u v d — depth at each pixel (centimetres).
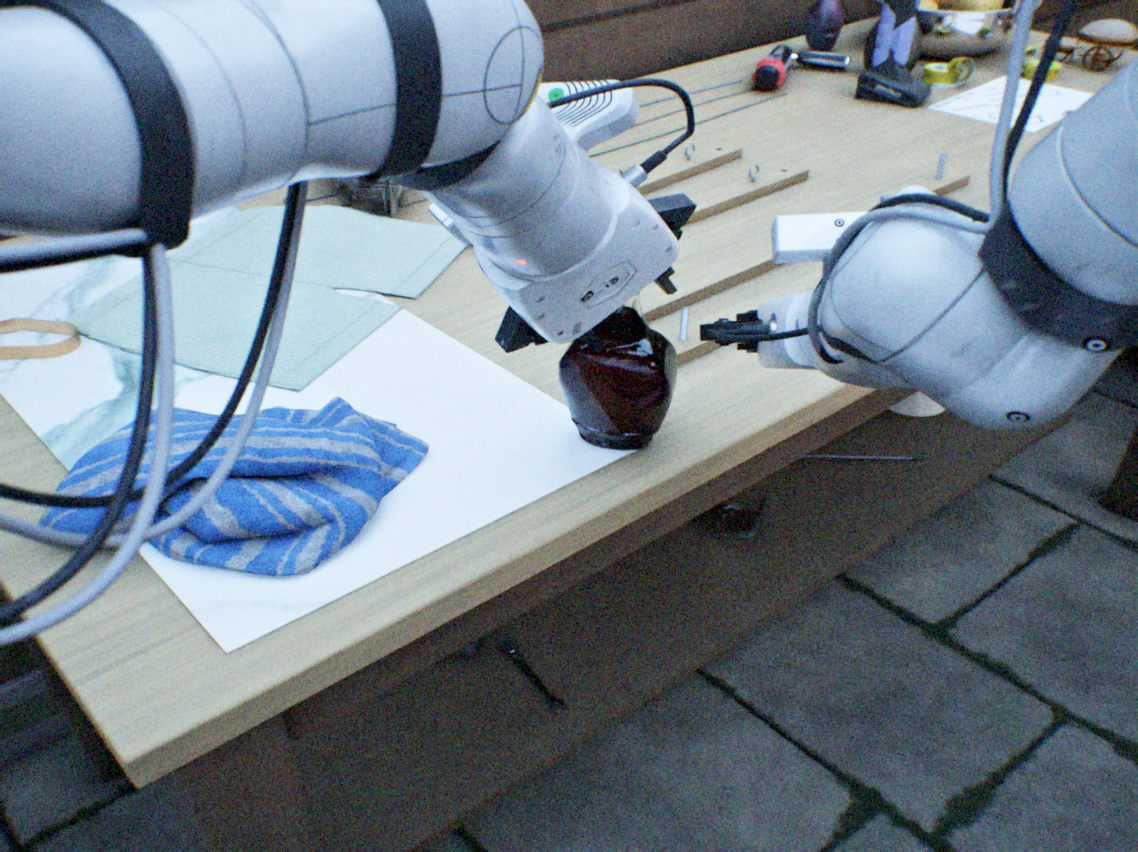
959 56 161.2
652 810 144.0
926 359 38.8
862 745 152.6
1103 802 144.3
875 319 38.7
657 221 58.8
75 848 140.0
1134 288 32.6
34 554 69.9
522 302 57.6
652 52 160.6
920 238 37.6
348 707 72.6
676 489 77.7
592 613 150.8
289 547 68.2
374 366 88.9
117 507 27.6
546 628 148.4
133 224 28.7
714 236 110.2
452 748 131.5
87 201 26.9
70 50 25.6
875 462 179.9
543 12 144.1
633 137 135.5
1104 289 32.9
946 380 39.1
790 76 156.7
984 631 171.0
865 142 133.1
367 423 78.0
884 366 41.1
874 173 124.4
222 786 66.0
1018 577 181.3
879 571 182.9
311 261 105.0
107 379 87.6
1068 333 34.6
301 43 31.1
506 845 139.8
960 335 37.7
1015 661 165.6
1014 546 187.9
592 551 82.3
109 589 67.0
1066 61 161.8
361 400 84.6
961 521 193.8
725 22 167.3
